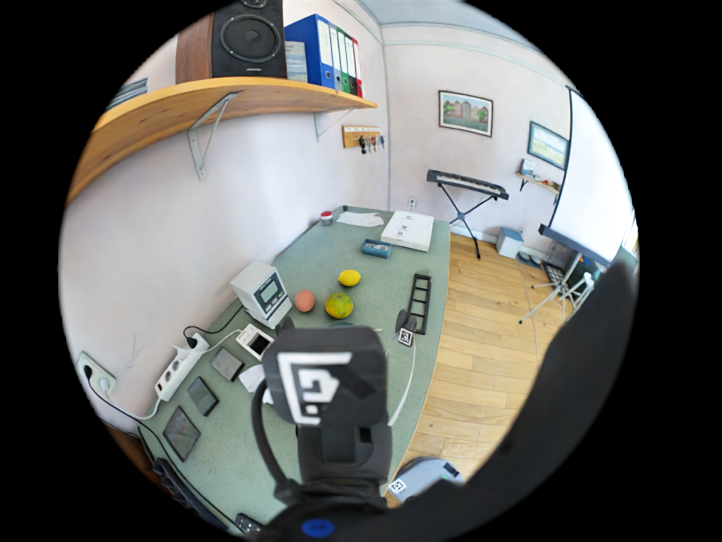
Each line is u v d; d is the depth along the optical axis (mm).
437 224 917
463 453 547
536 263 1575
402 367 405
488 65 669
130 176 190
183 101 128
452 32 531
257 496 146
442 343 1146
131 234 242
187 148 318
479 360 987
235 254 610
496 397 753
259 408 74
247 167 543
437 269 656
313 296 559
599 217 373
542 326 1014
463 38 538
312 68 318
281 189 734
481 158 1478
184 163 331
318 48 261
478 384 862
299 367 66
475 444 566
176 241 385
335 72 368
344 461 59
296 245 849
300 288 637
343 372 65
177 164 312
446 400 841
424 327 474
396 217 920
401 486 411
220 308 585
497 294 1388
